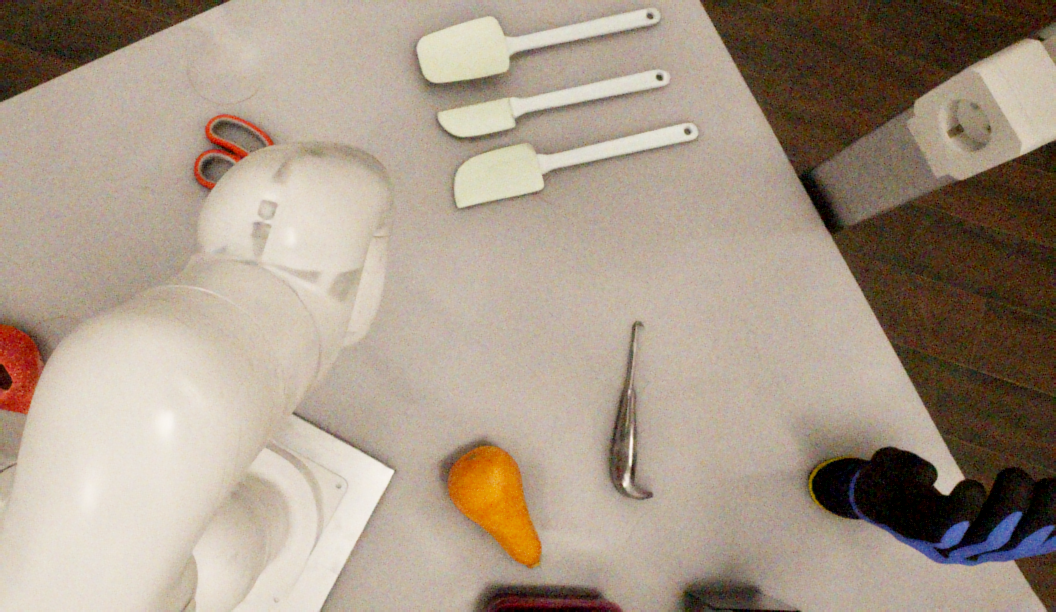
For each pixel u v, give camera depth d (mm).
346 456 762
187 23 815
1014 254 1684
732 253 817
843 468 774
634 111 830
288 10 822
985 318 1663
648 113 830
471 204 802
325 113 811
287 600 744
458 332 791
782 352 807
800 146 1687
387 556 762
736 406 798
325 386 778
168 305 287
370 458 763
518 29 833
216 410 267
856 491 705
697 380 799
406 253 798
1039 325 1668
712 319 807
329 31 822
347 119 812
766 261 818
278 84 812
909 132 675
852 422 802
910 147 681
